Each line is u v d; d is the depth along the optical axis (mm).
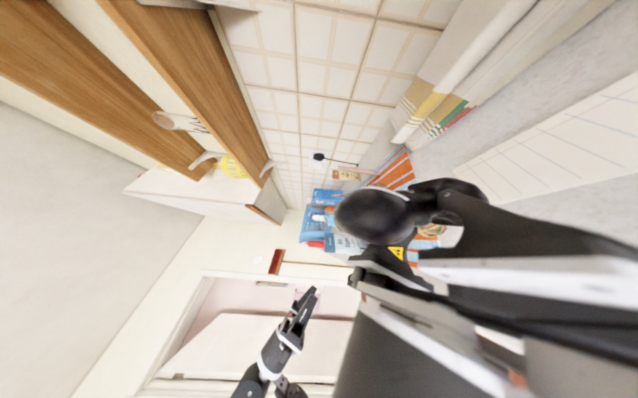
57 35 267
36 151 565
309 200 1260
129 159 832
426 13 225
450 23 185
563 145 98
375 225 62
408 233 68
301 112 419
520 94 130
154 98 424
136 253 977
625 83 81
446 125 193
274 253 1345
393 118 298
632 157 75
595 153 86
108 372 868
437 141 215
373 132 467
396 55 277
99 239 788
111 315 909
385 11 227
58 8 261
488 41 123
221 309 1809
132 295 1005
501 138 138
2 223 529
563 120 100
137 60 331
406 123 209
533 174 109
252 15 244
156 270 1139
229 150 382
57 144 606
